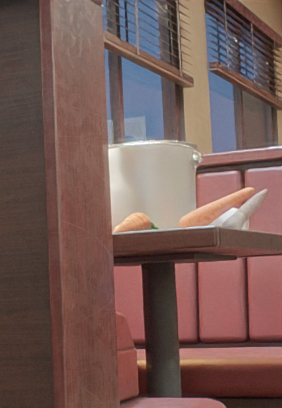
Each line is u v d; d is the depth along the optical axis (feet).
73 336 3.567
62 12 3.697
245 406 7.836
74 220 3.650
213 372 7.901
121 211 7.084
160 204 7.007
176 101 15.624
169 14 15.748
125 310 9.782
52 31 3.620
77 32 3.804
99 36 3.993
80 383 3.589
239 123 19.025
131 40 13.433
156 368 6.639
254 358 7.852
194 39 16.451
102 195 3.897
